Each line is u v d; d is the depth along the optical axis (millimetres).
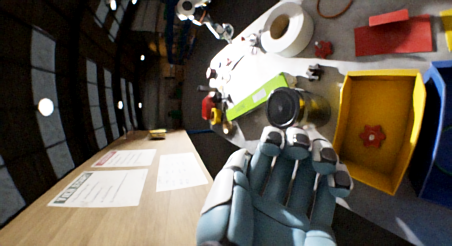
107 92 6361
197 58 5420
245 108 449
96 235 89
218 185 59
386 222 87
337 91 194
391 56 91
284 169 83
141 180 245
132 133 676
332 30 174
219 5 2733
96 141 4742
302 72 268
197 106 5314
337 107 197
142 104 13633
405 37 63
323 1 167
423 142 55
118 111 8025
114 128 7129
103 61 5564
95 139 4676
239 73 557
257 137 457
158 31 8162
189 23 4002
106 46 5546
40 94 1616
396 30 71
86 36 3453
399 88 88
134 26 7141
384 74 94
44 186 1427
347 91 151
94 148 4496
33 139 1356
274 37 299
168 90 14792
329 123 216
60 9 1531
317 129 243
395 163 94
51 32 1543
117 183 212
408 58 68
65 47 2332
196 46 5804
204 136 4296
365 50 127
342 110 148
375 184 93
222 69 742
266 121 409
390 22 74
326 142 56
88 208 123
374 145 124
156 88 14058
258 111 446
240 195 51
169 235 128
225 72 702
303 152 52
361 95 149
